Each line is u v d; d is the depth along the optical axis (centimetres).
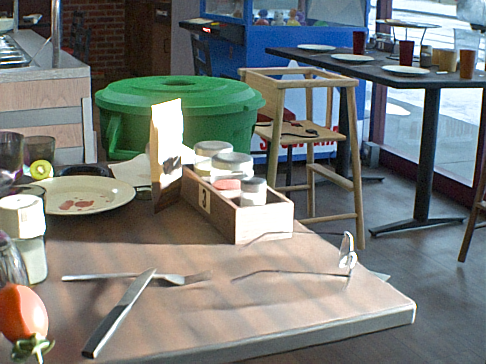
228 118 226.2
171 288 85.2
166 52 611.3
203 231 104.4
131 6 732.7
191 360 71.9
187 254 95.7
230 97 227.7
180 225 106.5
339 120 374.9
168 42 609.8
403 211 346.4
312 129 284.9
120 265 91.2
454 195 366.9
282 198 103.3
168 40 609.4
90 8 751.8
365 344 218.0
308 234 104.6
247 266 92.5
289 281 88.3
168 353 70.8
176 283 85.8
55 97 198.0
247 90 238.2
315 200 359.4
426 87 272.0
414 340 220.4
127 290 84.0
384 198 366.0
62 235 100.5
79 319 76.1
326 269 92.2
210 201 107.3
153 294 83.3
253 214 99.4
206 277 88.7
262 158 405.5
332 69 309.6
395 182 395.4
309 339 77.5
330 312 80.2
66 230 102.5
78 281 85.7
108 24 766.0
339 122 375.2
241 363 205.6
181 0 595.7
